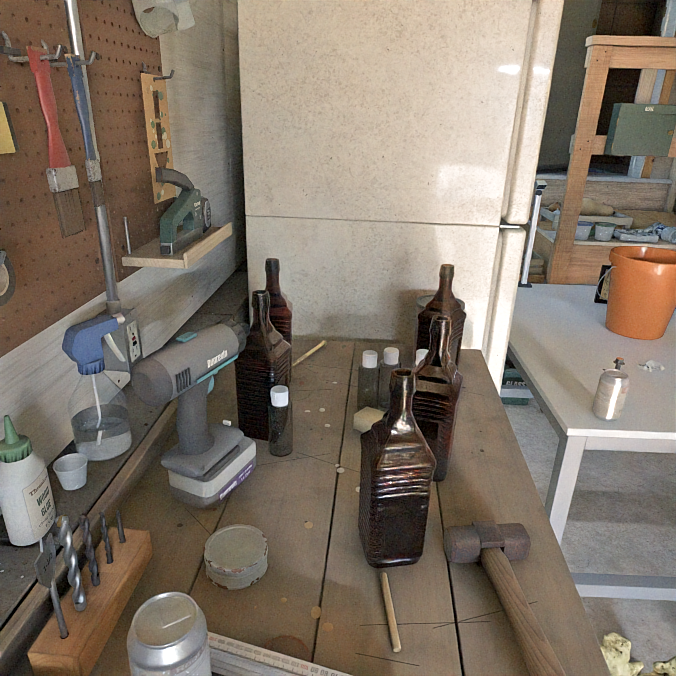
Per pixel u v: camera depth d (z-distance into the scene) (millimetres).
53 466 793
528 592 646
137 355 949
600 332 1892
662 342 1822
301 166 1236
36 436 754
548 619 612
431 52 1125
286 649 569
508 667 557
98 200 747
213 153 1469
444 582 656
